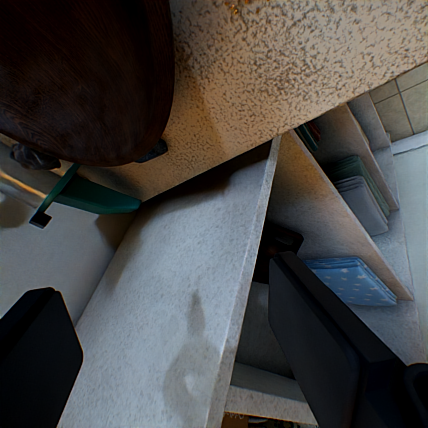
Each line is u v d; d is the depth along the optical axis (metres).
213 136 0.240
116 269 0.415
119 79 0.183
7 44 0.194
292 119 0.198
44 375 0.056
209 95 0.202
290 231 0.537
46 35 0.185
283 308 0.068
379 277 0.620
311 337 0.053
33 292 0.062
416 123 1.017
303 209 0.464
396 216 0.848
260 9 0.142
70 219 0.443
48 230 0.416
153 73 0.136
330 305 0.051
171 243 0.318
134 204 0.362
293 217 0.499
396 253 0.784
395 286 0.638
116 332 0.290
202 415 0.150
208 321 0.192
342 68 0.156
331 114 0.627
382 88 0.940
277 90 0.181
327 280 0.642
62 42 0.186
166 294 0.258
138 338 0.249
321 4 0.133
